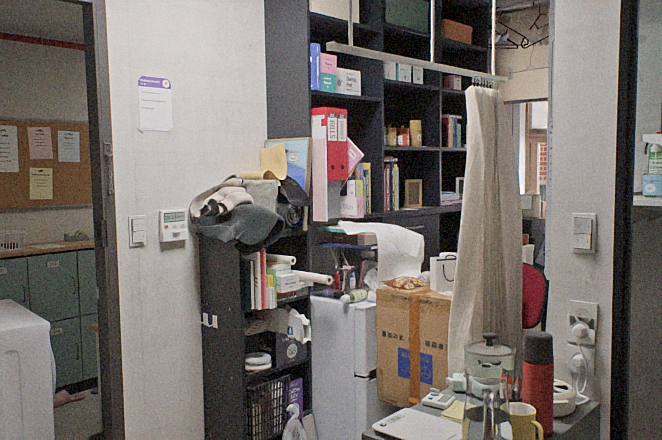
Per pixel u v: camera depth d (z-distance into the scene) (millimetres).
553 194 1917
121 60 2352
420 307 2465
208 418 2692
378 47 3092
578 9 1827
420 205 3572
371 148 3168
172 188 2544
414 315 2485
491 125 2100
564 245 1906
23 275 3748
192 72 2590
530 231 3951
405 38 3428
